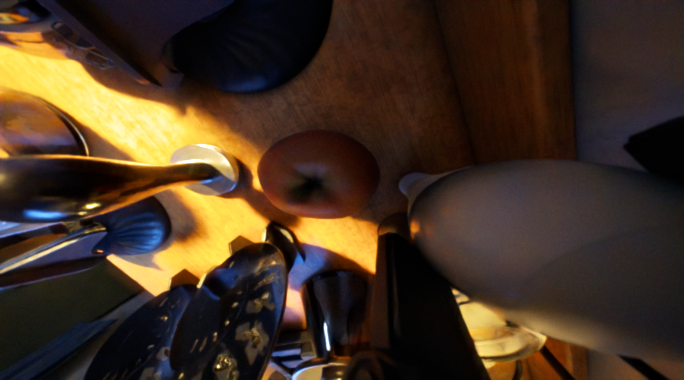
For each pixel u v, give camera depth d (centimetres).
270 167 6.6
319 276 16.6
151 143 13.3
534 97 6.5
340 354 11.6
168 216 16.1
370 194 7.4
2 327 68.3
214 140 12.7
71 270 15.3
